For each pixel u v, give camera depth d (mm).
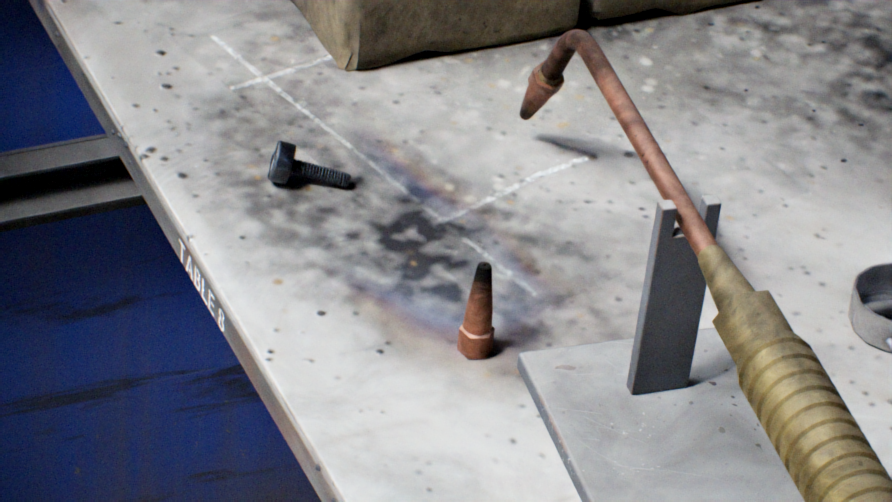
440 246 989
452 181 1024
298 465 2091
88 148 1781
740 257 1005
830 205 1041
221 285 955
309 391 911
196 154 1021
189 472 2038
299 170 1006
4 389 1897
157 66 1070
